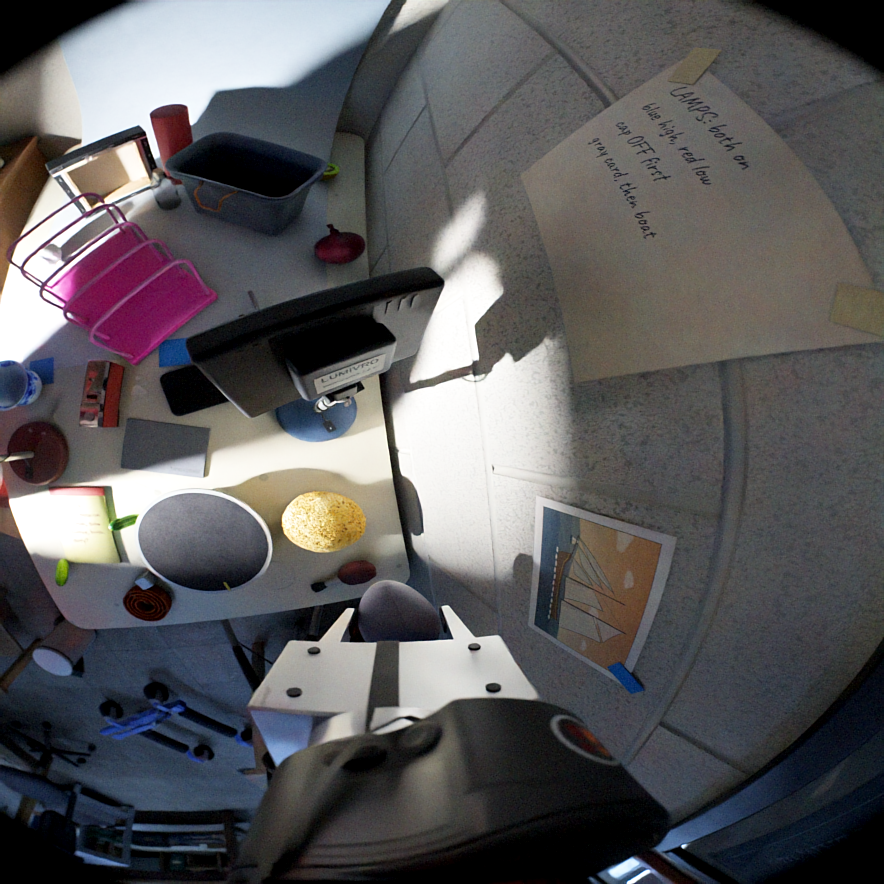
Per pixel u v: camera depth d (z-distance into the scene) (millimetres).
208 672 999
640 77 63
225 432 429
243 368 152
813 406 82
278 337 144
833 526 76
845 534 71
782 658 82
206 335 128
